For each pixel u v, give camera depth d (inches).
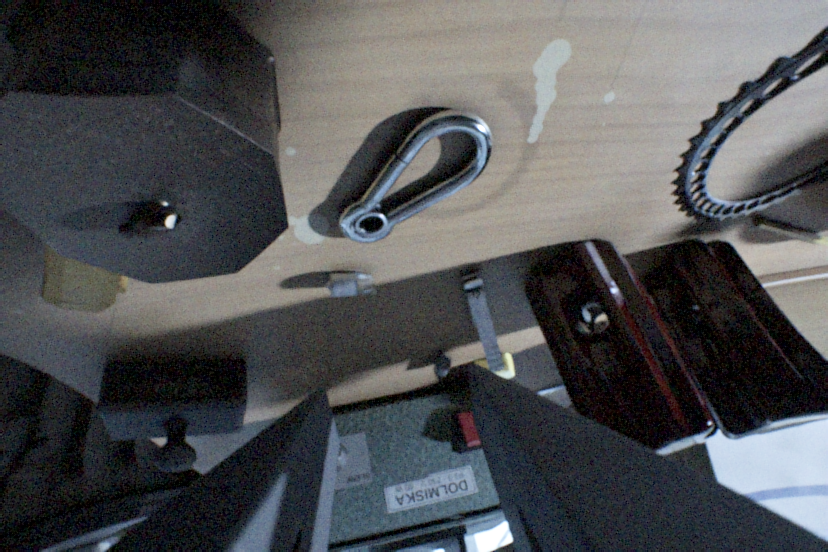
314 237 10.53
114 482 32.78
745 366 12.45
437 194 9.76
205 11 5.88
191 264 6.64
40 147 4.66
